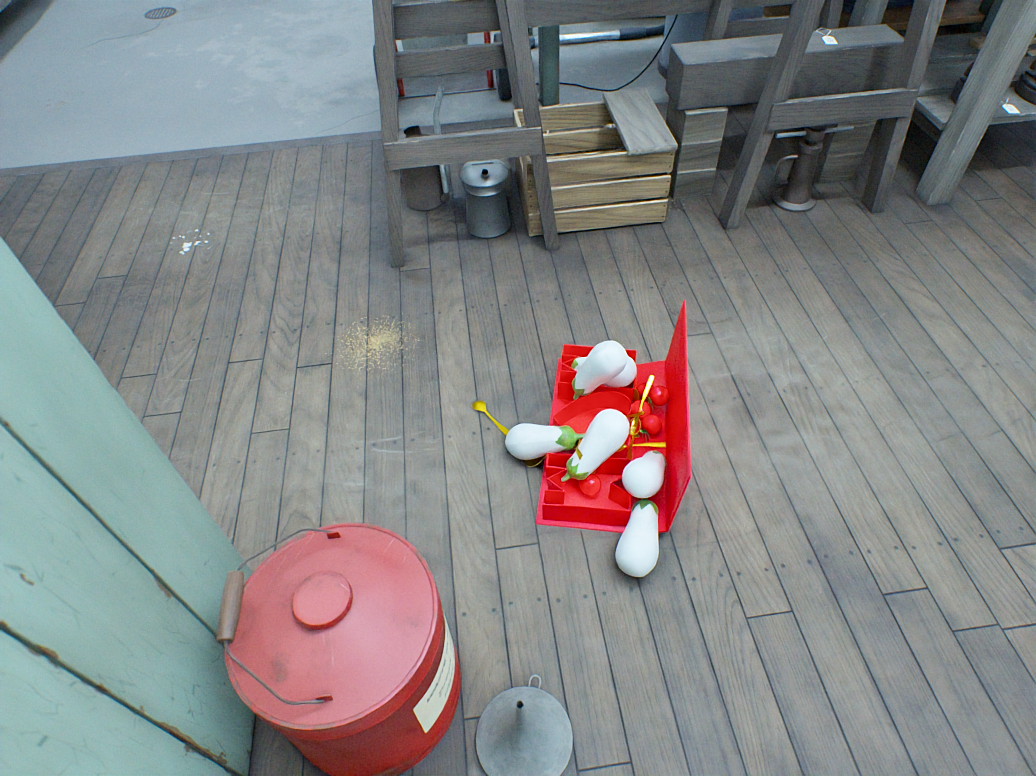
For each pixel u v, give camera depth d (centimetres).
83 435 71.3
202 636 93.3
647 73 260.8
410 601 89.6
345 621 85.4
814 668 112.2
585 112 197.6
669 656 114.3
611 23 294.3
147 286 185.0
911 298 171.2
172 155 231.6
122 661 73.6
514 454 138.6
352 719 81.4
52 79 276.1
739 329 165.9
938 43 218.9
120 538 76.2
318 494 138.3
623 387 153.1
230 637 81.0
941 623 116.4
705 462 140.2
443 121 241.1
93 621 69.3
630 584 123.1
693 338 164.4
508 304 175.0
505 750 100.4
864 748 104.1
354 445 146.4
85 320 176.6
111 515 74.7
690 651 114.8
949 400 148.9
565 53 275.5
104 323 175.5
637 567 118.2
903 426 144.6
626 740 106.0
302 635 84.6
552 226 183.6
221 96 260.5
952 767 102.0
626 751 105.0
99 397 75.2
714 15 193.6
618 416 129.2
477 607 121.2
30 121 252.2
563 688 111.5
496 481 138.9
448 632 102.0
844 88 186.2
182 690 85.9
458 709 109.9
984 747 103.6
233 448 147.0
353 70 271.8
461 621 119.6
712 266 182.3
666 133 179.2
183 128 244.4
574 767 103.8
